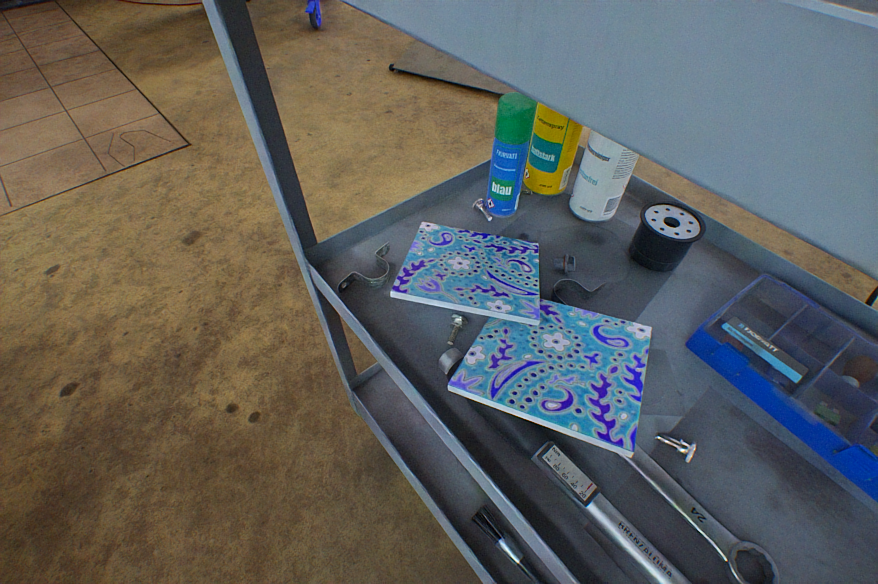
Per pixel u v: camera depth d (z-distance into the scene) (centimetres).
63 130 169.2
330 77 200.8
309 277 49.0
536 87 11.1
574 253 53.3
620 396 34.6
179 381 99.4
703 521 33.3
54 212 137.4
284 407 95.7
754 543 33.1
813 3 6.3
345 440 91.1
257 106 35.9
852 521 34.1
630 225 56.8
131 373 100.6
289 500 83.4
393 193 145.1
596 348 39.2
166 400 96.4
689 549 32.8
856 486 35.8
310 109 181.2
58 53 216.9
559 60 10.1
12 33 234.3
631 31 8.5
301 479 85.9
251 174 151.3
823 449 36.8
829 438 35.9
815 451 37.5
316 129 171.0
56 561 76.1
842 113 6.6
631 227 56.6
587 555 32.5
